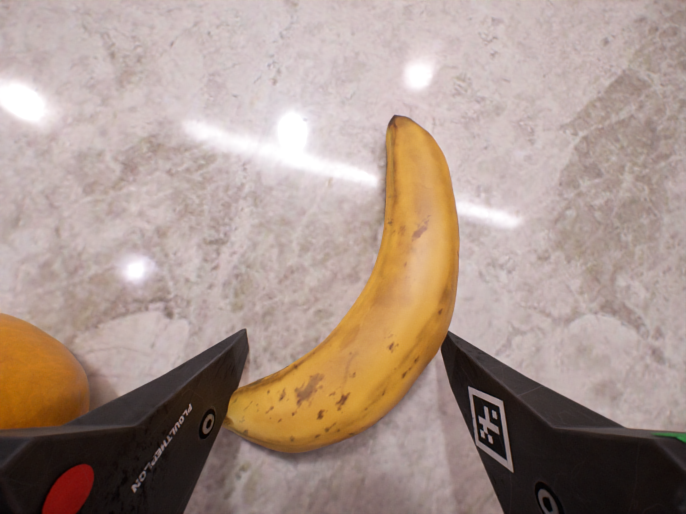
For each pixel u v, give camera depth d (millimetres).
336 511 123
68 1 138
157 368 123
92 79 135
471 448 131
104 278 125
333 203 138
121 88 135
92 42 137
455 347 108
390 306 103
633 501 50
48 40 135
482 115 151
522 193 148
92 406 119
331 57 147
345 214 138
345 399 97
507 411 81
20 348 88
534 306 142
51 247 125
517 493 79
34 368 88
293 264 133
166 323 125
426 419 131
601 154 155
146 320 125
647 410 141
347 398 97
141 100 136
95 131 132
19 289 122
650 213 154
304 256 134
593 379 140
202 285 128
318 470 124
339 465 125
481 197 146
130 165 132
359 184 141
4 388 80
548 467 68
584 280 146
